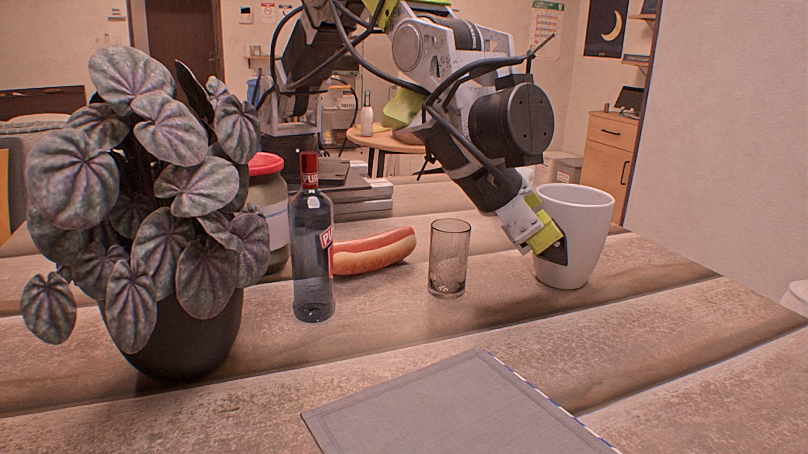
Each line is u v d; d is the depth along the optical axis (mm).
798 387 351
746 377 366
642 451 295
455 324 437
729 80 1016
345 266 496
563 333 427
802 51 850
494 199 444
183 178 275
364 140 2161
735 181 1034
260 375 359
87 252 255
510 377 364
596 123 2997
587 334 426
